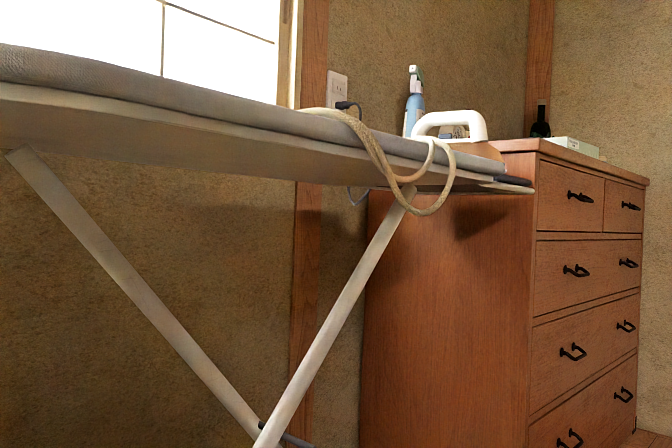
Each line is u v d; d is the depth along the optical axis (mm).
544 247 1130
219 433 1055
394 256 1309
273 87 1160
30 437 796
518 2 2048
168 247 954
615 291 1575
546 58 2075
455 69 1706
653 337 1823
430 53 1590
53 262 809
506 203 1115
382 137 571
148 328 931
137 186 905
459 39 1718
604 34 1947
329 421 1305
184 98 388
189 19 1016
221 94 413
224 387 690
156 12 965
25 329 784
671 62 1804
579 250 1308
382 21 1406
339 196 1301
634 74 1877
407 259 1283
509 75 2015
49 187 522
